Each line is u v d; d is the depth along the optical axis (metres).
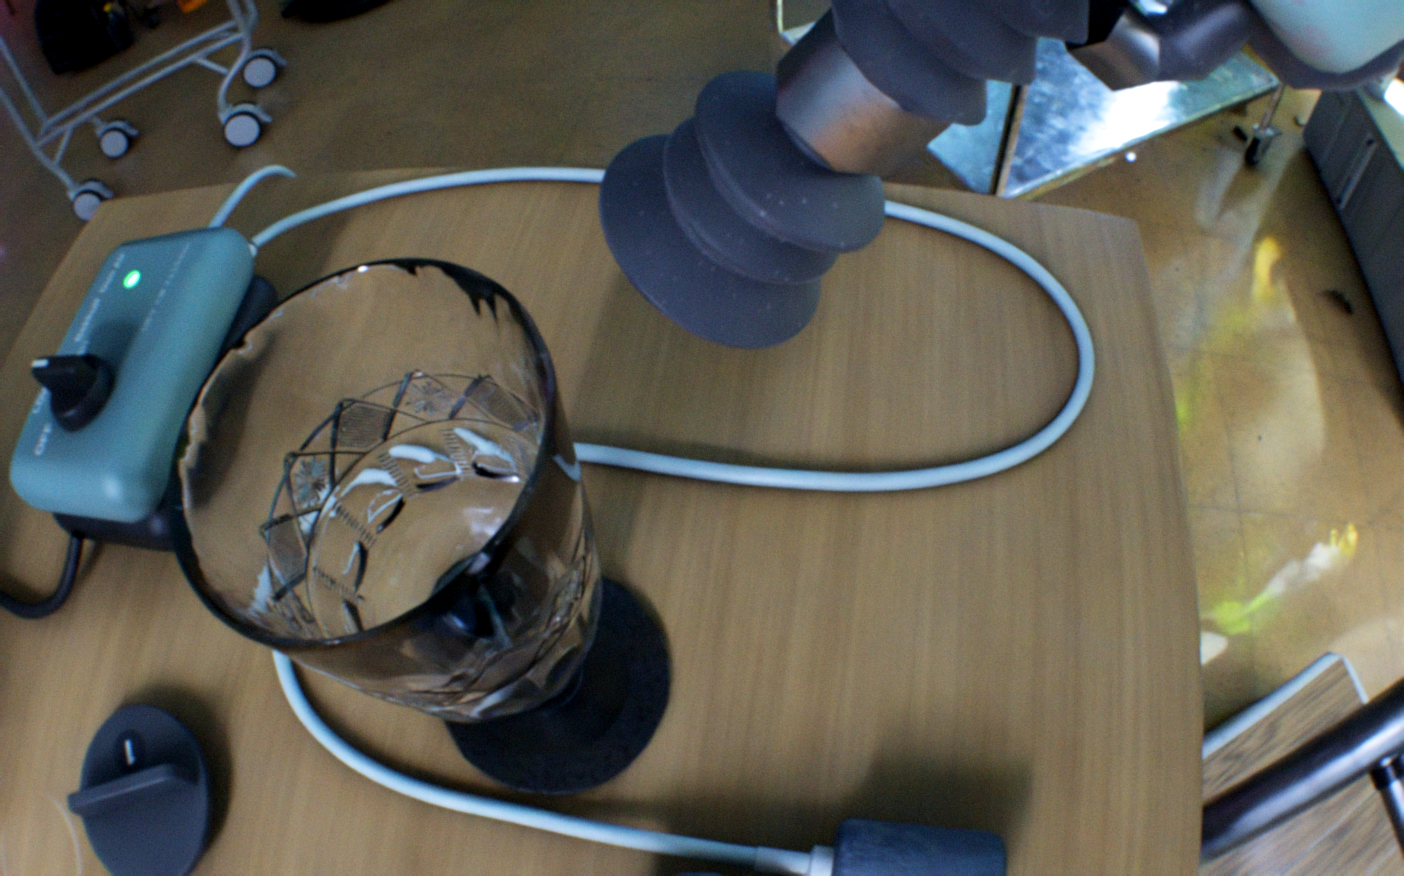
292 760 0.237
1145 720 0.231
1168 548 0.259
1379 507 1.100
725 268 0.072
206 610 0.263
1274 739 0.814
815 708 0.242
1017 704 0.238
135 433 0.228
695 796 0.230
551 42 1.783
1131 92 1.257
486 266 0.334
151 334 0.245
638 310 0.317
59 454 0.222
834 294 0.317
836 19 0.054
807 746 0.236
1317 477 1.136
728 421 0.291
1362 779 0.768
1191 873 0.205
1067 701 0.237
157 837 0.208
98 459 0.220
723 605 0.259
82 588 0.269
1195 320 1.298
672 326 0.313
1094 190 1.460
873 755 0.234
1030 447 0.274
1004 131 0.961
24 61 2.506
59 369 0.212
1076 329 0.300
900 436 0.285
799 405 0.293
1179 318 1.301
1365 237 1.320
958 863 0.191
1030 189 1.107
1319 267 1.363
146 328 0.246
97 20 2.040
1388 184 1.205
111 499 0.222
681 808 0.229
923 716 0.238
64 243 1.633
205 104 1.856
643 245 0.071
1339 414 1.192
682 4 1.838
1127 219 0.335
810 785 0.230
